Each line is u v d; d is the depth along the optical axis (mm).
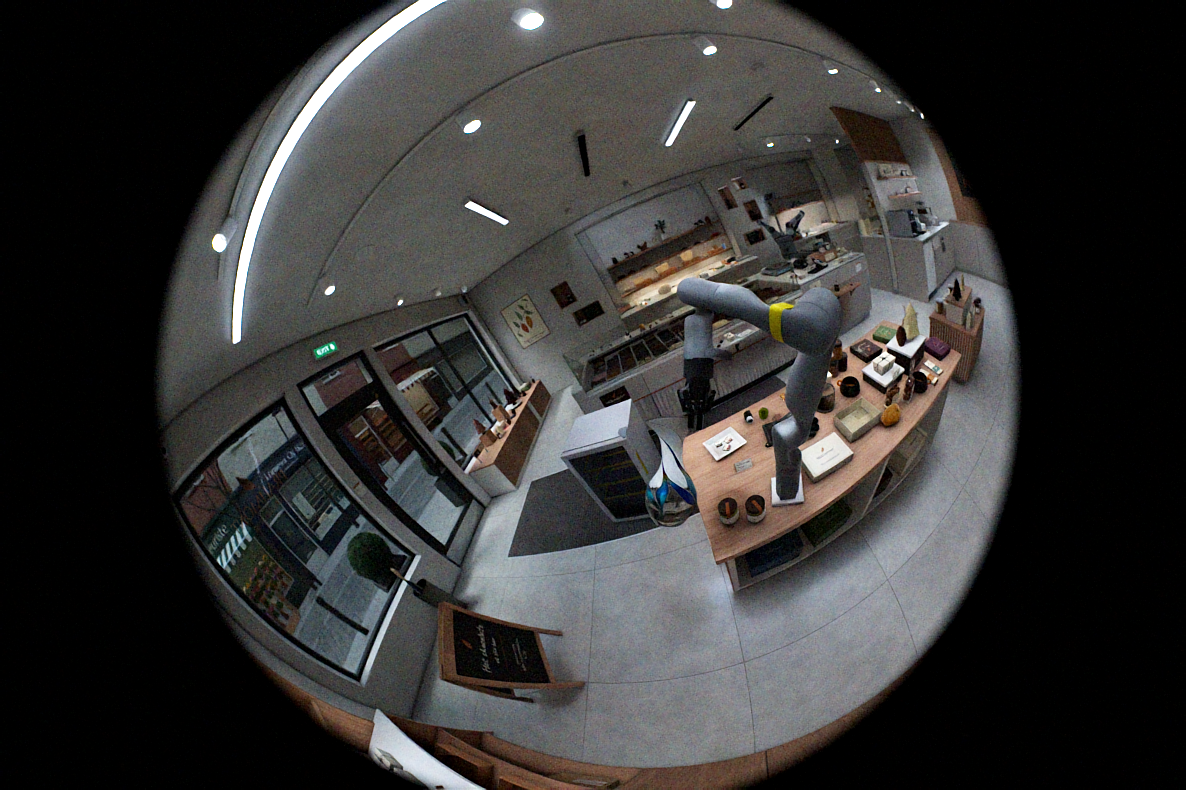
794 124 1360
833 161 2077
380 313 2484
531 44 330
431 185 1145
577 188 2622
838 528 730
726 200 3674
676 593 1121
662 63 592
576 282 4641
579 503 2309
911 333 461
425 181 1062
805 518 535
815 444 687
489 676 536
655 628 965
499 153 1228
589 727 426
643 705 510
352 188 639
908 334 480
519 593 1583
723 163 3258
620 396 2441
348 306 1702
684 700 462
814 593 611
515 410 4261
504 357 5284
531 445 3875
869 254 1806
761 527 621
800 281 1830
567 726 445
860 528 675
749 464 854
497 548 2195
